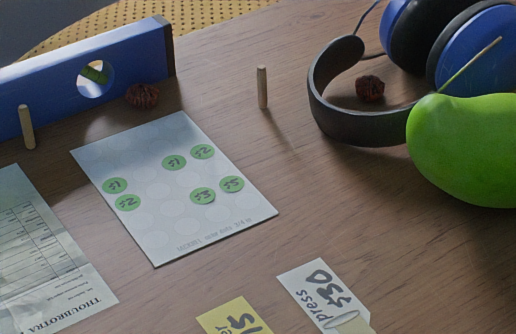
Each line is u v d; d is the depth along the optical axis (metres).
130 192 0.738
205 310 0.645
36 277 0.671
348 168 0.758
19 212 0.724
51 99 0.798
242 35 0.914
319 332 0.628
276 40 0.906
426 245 0.689
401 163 0.761
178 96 0.838
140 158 0.770
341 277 0.666
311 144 0.782
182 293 0.657
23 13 1.947
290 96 0.835
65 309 0.647
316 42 0.902
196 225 0.708
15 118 0.787
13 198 0.736
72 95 0.808
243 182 0.744
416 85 0.845
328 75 0.827
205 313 0.642
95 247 0.693
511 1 0.955
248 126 0.802
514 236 0.695
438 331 0.627
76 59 0.793
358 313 0.639
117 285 0.664
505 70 0.779
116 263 0.680
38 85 0.784
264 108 0.822
